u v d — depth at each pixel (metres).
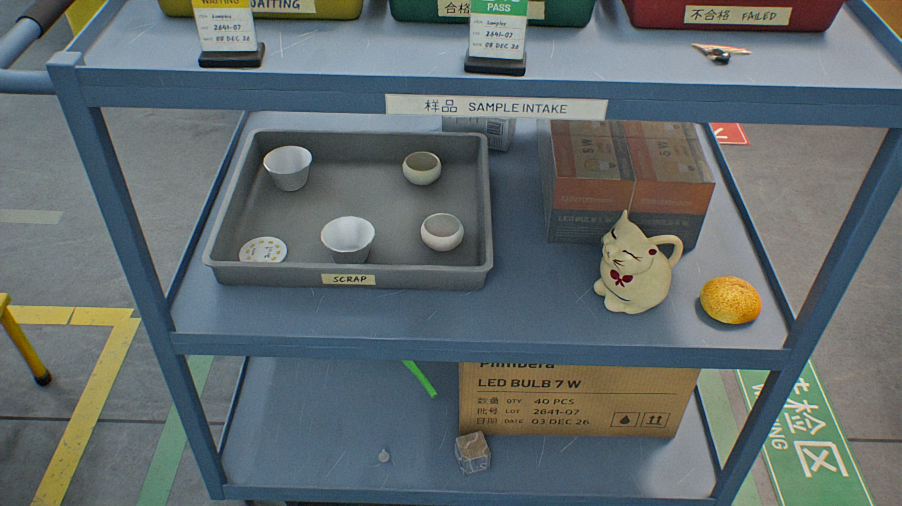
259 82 0.663
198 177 1.965
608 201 0.998
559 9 0.754
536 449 1.205
